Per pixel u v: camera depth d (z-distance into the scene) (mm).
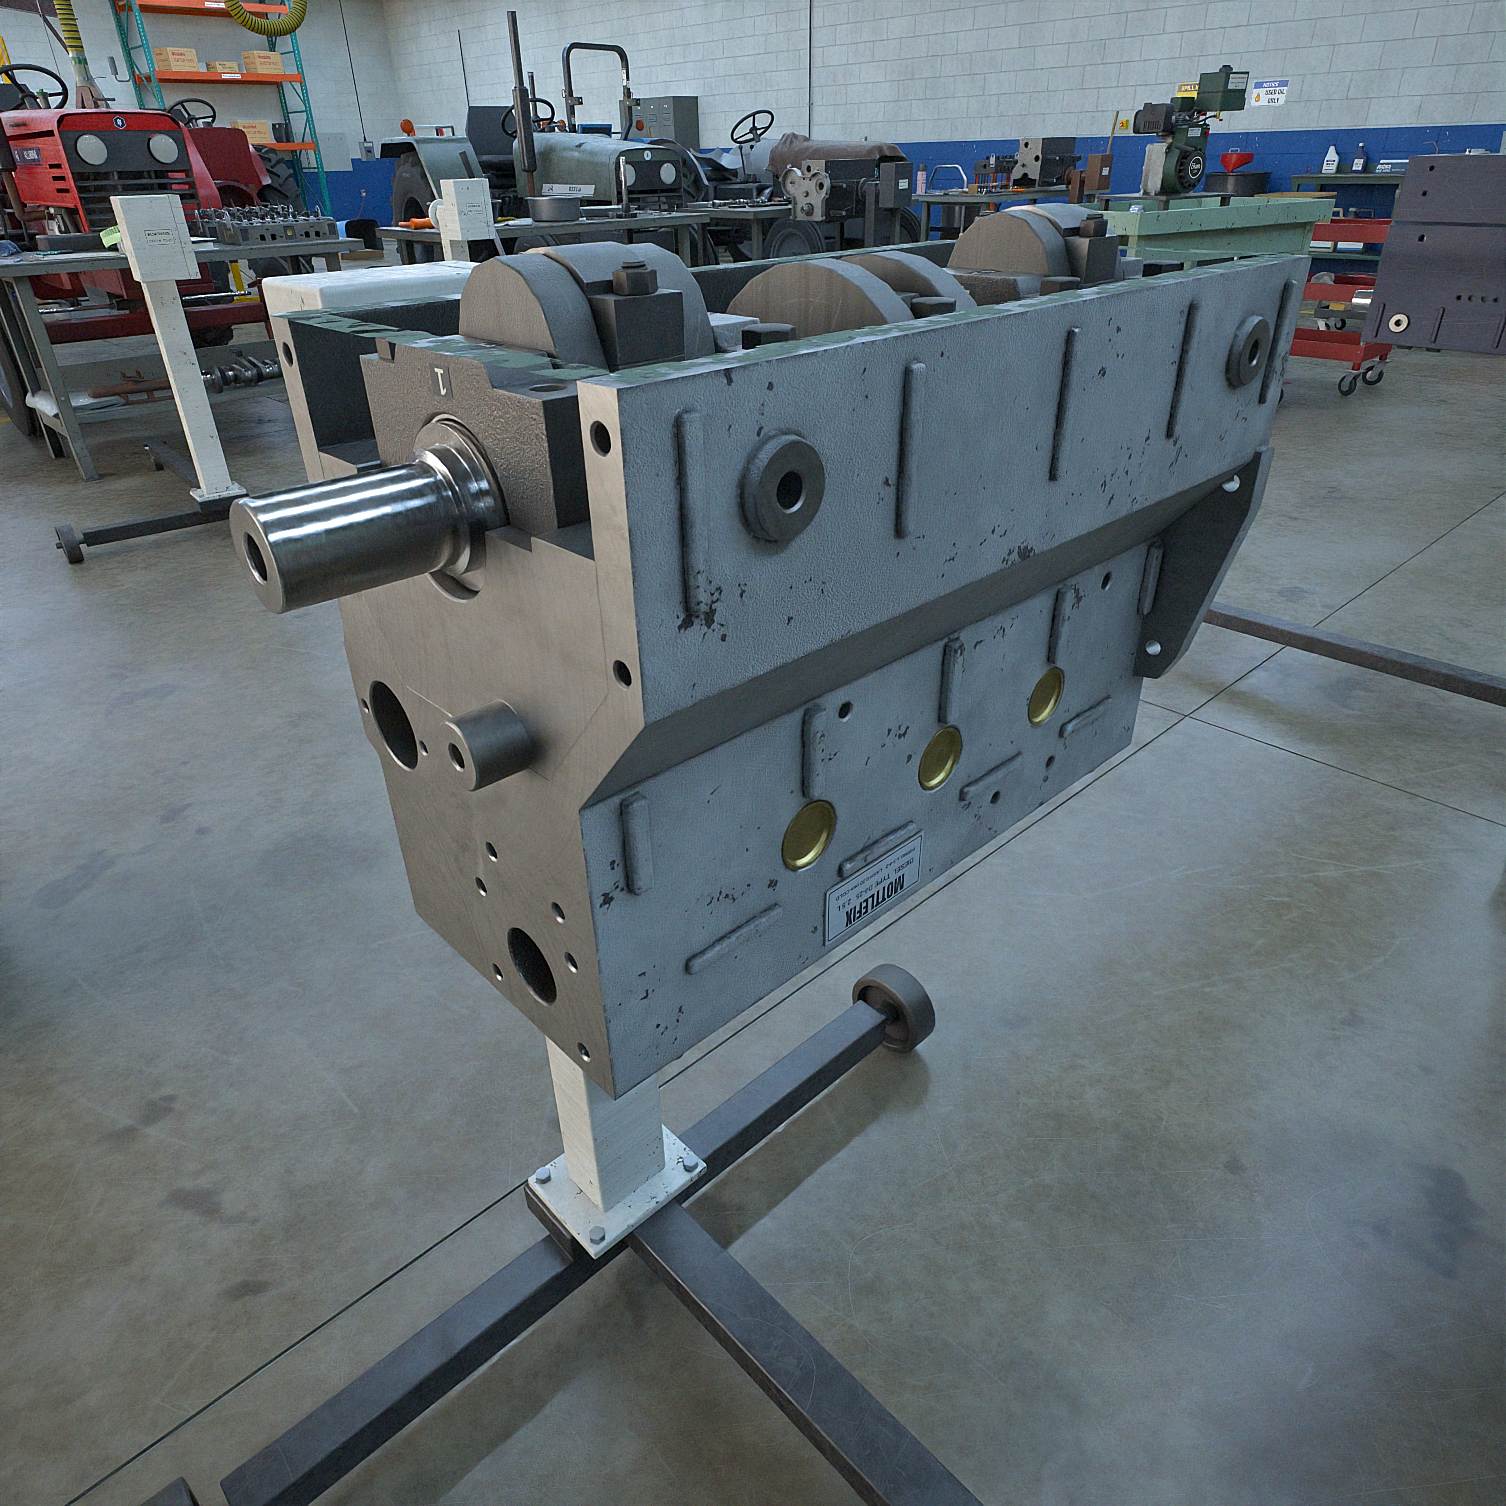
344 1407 1012
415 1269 1238
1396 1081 1451
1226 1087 1448
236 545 360
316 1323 1184
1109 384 456
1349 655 2381
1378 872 1863
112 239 4396
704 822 446
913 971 1666
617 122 15701
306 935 1778
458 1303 1101
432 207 4589
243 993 1657
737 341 414
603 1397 1106
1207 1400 1090
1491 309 1892
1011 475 429
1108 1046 1519
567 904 432
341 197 19740
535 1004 504
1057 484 456
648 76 14904
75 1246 1275
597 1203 1131
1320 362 6080
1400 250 1954
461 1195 1325
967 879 1872
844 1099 1445
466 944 548
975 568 435
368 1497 1029
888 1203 1301
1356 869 1872
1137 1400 1091
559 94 16422
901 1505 893
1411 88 8700
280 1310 1198
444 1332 1074
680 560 319
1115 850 1939
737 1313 1044
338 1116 1439
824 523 359
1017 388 409
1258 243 4584
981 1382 1111
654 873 435
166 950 1752
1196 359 503
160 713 2512
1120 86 10346
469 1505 1020
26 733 2438
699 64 14144
